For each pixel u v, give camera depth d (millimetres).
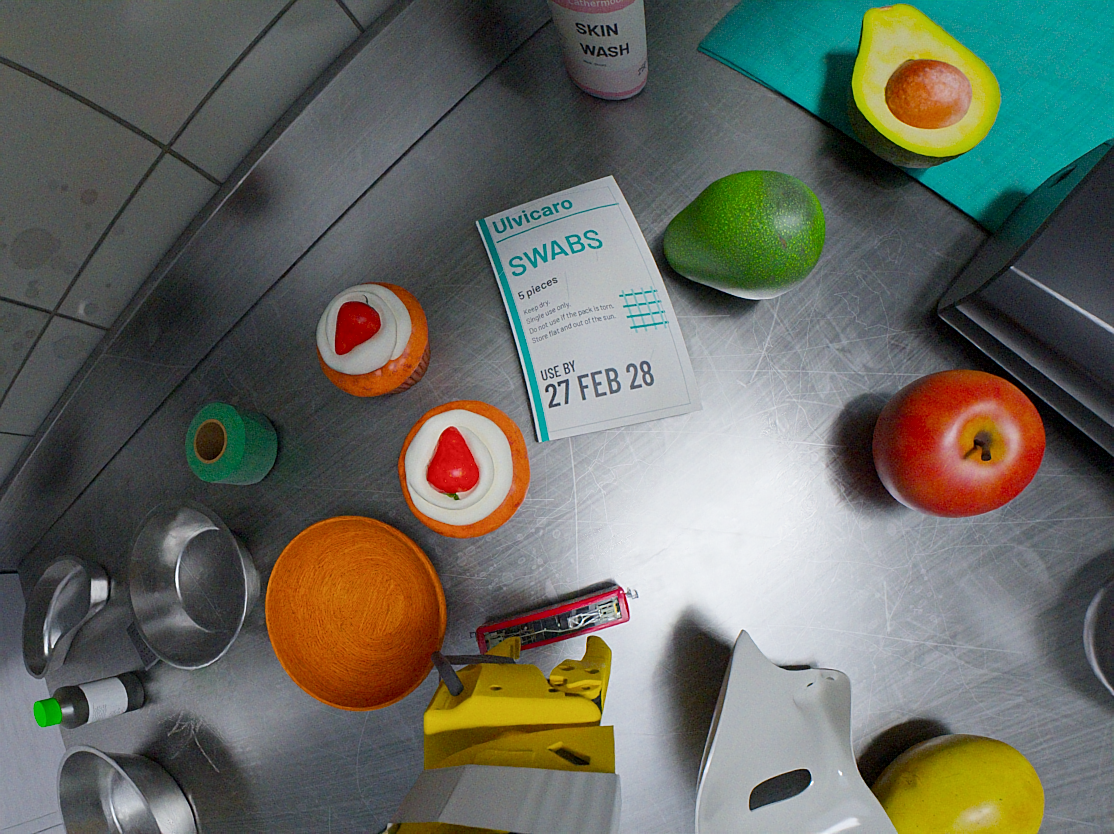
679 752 137
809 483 95
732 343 130
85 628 558
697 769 125
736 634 124
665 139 135
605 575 190
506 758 105
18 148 224
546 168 203
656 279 155
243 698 375
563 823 71
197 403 436
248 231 315
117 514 520
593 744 91
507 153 222
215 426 367
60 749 638
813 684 77
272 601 304
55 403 439
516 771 96
